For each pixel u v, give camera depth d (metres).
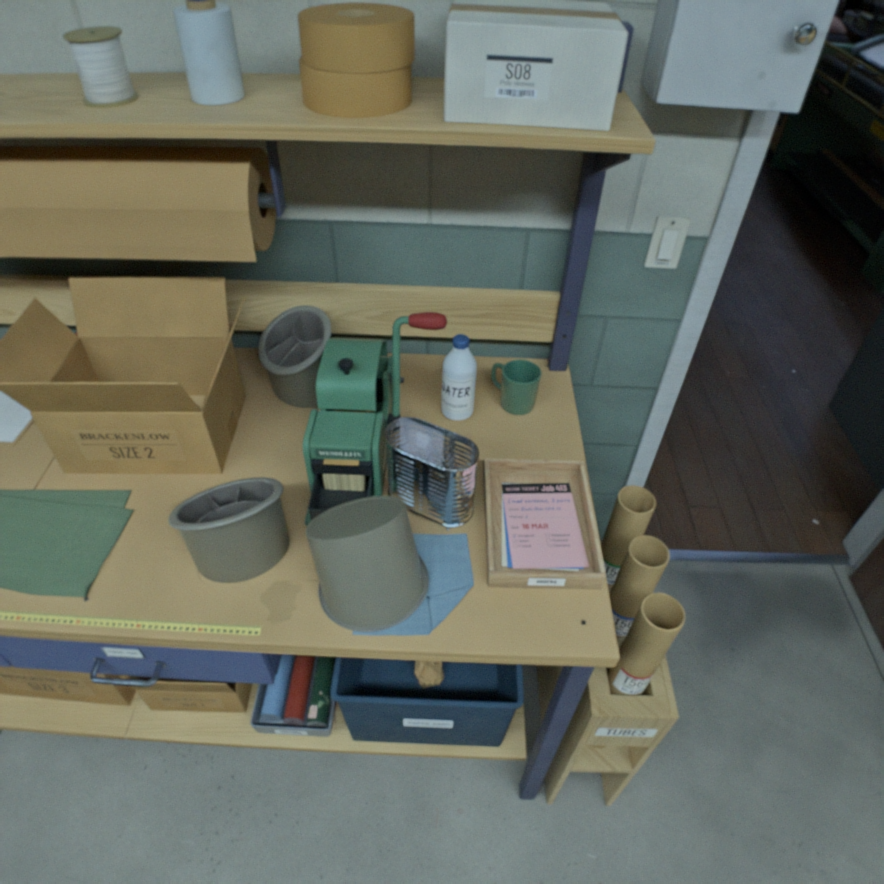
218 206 1.004
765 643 1.955
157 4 1.014
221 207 1.004
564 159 1.182
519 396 1.304
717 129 1.131
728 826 1.582
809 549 2.219
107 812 1.567
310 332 1.369
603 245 1.303
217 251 1.052
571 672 1.087
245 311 1.387
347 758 1.687
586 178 1.139
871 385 2.491
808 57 0.936
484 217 1.269
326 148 1.181
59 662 1.090
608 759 1.428
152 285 1.213
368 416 1.113
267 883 1.472
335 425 1.095
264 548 1.015
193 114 0.908
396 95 0.911
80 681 1.501
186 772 1.646
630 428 1.668
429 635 0.981
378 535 0.938
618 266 1.336
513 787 1.645
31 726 1.548
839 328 3.233
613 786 1.552
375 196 1.245
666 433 2.628
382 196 1.245
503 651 0.965
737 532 2.267
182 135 0.893
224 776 1.643
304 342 1.297
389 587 0.968
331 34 0.832
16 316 1.410
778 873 1.505
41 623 0.973
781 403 2.787
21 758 1.649
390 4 1.010
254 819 1.572
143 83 1.020
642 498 1.293
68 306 1.388
